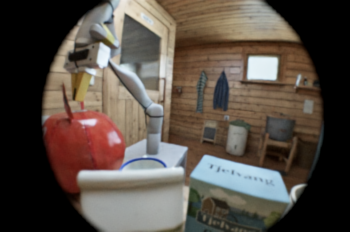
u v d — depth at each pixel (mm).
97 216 74
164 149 895
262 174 137
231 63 2390
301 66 1838
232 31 1931
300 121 1950
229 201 114
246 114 2371
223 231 119
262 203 100
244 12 1401
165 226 83
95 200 80
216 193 119
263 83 2180
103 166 226
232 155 2183
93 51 261
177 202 94
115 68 586
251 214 105
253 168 150
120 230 74
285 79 1997
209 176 131
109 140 248
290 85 1970
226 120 2556
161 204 90
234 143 2094
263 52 2108
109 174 89
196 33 2142
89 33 244
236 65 2353
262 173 139
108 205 80
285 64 1955
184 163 950
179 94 2953
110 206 80
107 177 87
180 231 88
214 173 137
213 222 124
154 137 776
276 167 1785
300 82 1779
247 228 107
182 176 103
